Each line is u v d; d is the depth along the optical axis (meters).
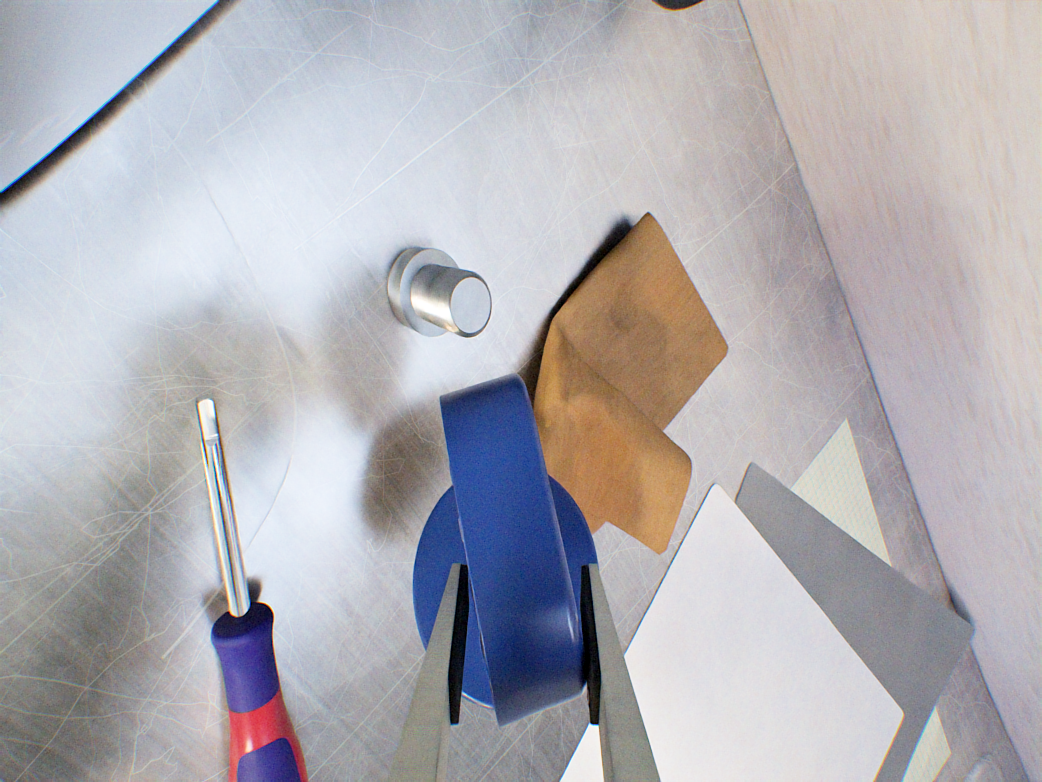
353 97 0.277
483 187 0.308
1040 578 0.447
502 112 0.307
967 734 0.574
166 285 0.256
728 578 0.416
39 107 0.178
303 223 0.275
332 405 0.291
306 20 0.265
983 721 0.583
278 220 0.270
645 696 0.399
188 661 0.279
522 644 0.151
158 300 0.255
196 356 0.264
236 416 0.274
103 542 0.259
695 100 0.355
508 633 0.151
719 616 0.417
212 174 0.257
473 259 0.310
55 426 0.246
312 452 0.290
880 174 0.354
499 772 0.360
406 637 0.323
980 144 0.304
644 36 0.335
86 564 0.257
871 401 0.456
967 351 0.378
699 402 0.387
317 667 0.305
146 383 0.257
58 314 0.242
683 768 0.422
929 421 0.437
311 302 0.281
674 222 0.360
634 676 0.393
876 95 0.329
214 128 0.255
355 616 0.310
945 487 0.464
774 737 0.457
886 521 0.483
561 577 0.154
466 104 0.299
